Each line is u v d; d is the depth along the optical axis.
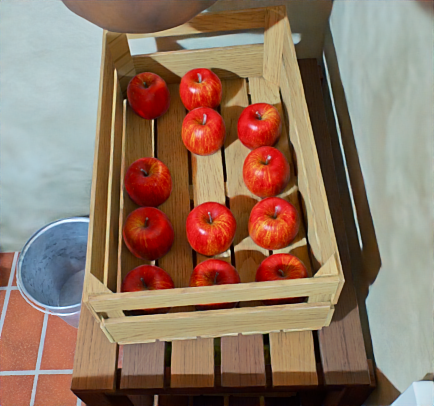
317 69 1.035
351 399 0.787
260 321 0.707
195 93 0.920
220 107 0.976
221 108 0.974
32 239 1.510
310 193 0.758
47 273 1.602
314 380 0.721
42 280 1.577
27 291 1.430
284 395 1.015
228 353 0.749
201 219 0.774
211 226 0.768
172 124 0.961
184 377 0.735
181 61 0.964
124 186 0.895
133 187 0.823
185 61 0.965
